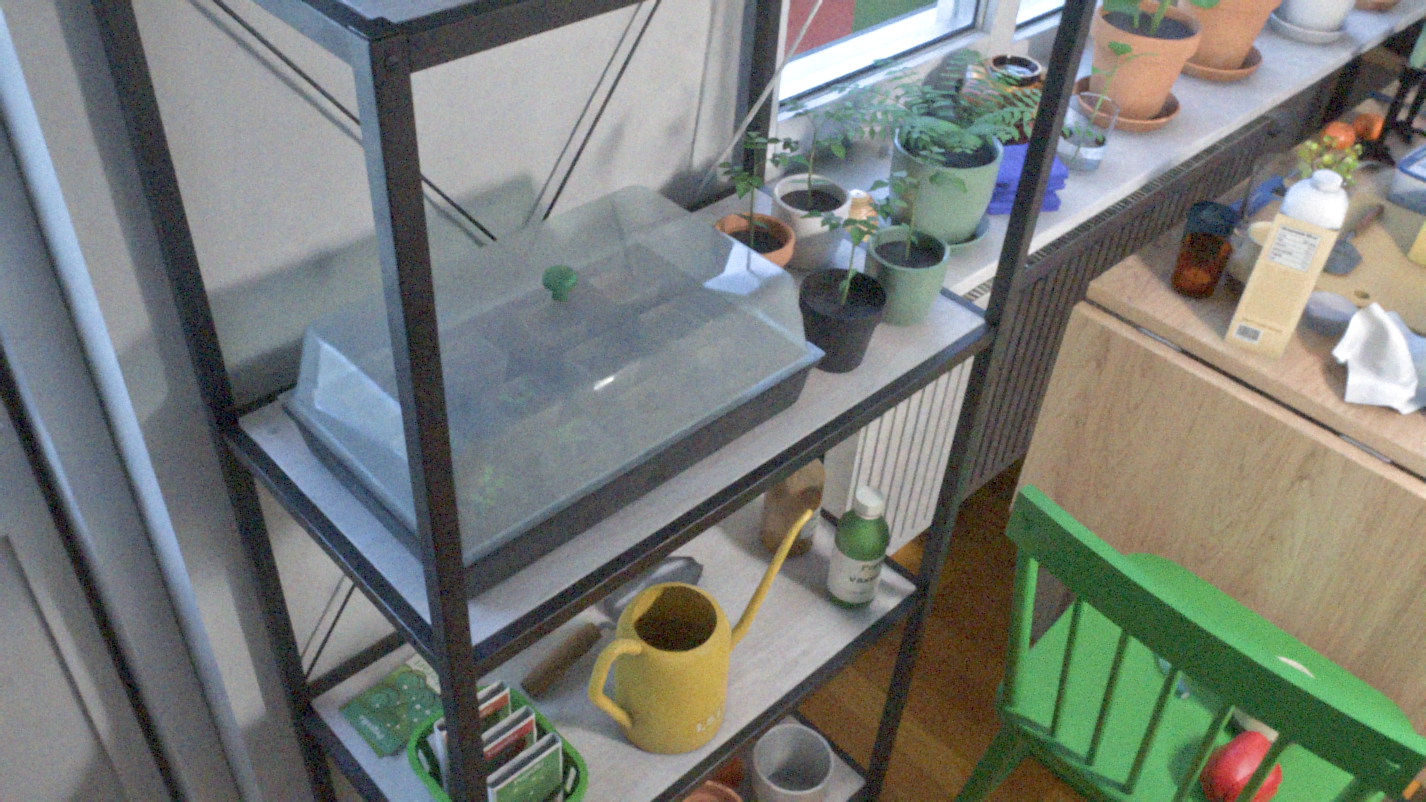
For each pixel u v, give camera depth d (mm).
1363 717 1019
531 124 1128
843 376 1111
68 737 1340
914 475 1963
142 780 1439
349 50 554
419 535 753
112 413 1054
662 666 1168
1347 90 2684
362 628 1331
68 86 818
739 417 1005
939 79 1715
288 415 952
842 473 1806
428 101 1033
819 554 1483
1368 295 1637
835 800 1698
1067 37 995
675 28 1197
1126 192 1649
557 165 1179
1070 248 1938
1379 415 1463
